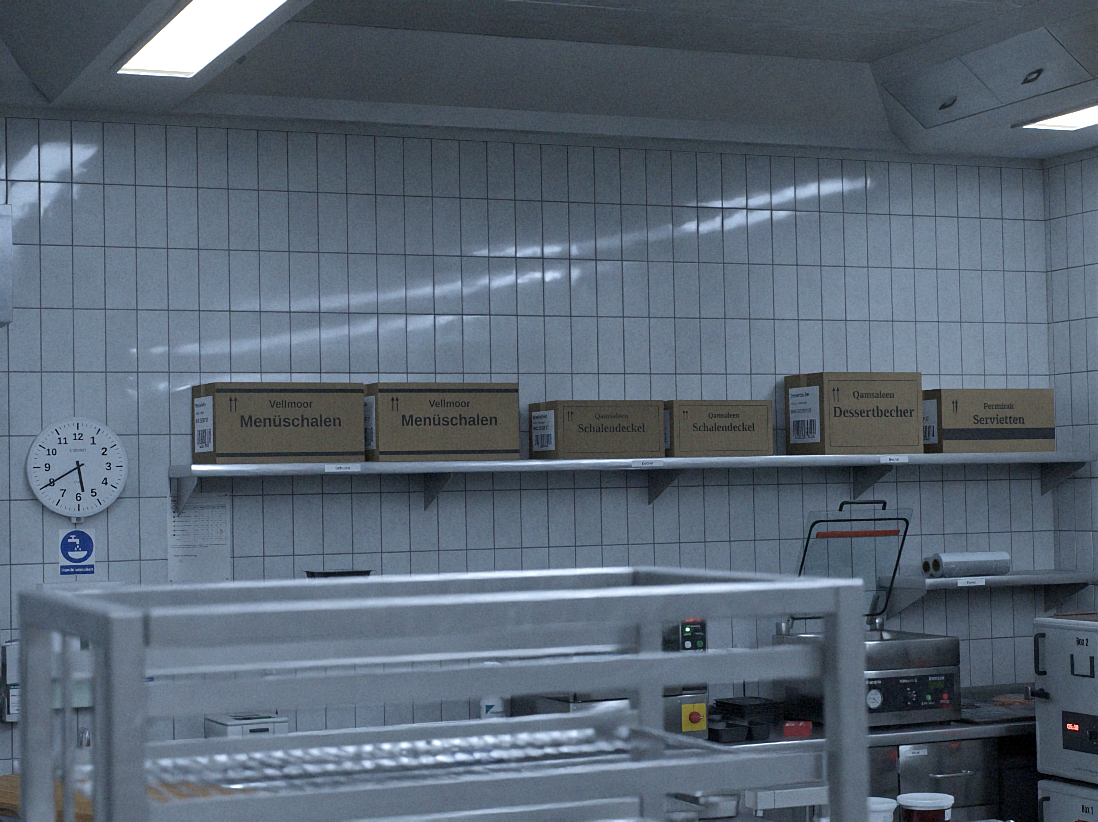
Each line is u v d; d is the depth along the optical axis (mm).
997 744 7845
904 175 8051
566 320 7459
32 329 6712
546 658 6876
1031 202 8282
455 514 7259
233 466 6622
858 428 7564
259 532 6980
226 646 1758
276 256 7044
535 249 7423
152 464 6847
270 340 7024
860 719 1590
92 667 1487
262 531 6984
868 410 7585
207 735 6569
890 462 7589
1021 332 8236
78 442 6714
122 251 6838
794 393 7701
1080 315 8096
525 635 1866
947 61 7334
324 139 7129
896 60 7524
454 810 1480
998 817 7285
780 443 7784
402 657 1819
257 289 7013
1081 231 8089
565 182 7481
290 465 6696
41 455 6666
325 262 7112
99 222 6813
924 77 7512
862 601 1595
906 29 7095
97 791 1484
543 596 1491
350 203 7156
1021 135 7692
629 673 1539
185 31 5663
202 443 6755
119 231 6837
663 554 7572
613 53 7278
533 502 7378
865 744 1590
